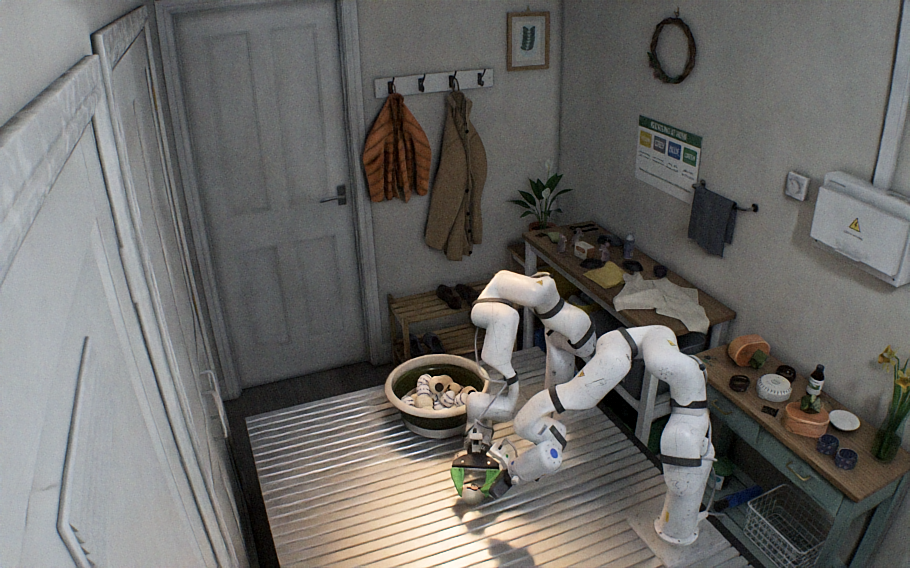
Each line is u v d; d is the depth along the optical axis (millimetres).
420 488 1914
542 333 3539
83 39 709
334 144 3212
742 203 2421
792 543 2254
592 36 3095
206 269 3143
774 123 2182
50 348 392
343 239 3449
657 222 2950
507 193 3638
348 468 1994
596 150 3291
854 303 2009
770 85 2156
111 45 859
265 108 3005
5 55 377
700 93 2501
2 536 245
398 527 1777
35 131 382
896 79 1659
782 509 2412
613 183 3214
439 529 1770
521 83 3385
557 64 3415
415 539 1750
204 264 3128
